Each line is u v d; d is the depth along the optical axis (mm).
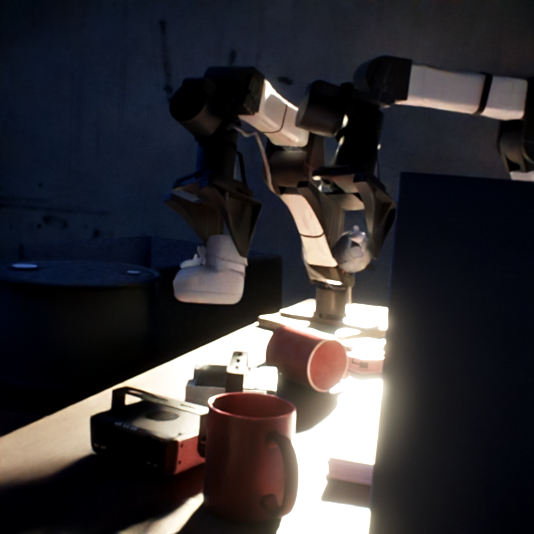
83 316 1982
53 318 1968
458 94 1133
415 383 615
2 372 2016
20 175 3793
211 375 1036
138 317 2081
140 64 3526
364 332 1528
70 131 3678
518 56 2996
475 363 598
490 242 586
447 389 607
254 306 2886
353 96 1135
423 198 600
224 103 1109
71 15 3620
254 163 3391
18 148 3782
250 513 710
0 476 771
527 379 586
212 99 1088
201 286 1088
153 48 3498
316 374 1137
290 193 1402
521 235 578
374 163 1109
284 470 723
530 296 580
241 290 1114
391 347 619
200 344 2665
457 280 597
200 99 1070
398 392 621
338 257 1089
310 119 1100
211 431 721
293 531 700
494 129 3052
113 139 3606
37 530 666
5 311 2008
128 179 3599
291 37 3285
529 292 580
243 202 1117
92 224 3684
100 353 2003
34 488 750
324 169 1085
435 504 619
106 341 2010
